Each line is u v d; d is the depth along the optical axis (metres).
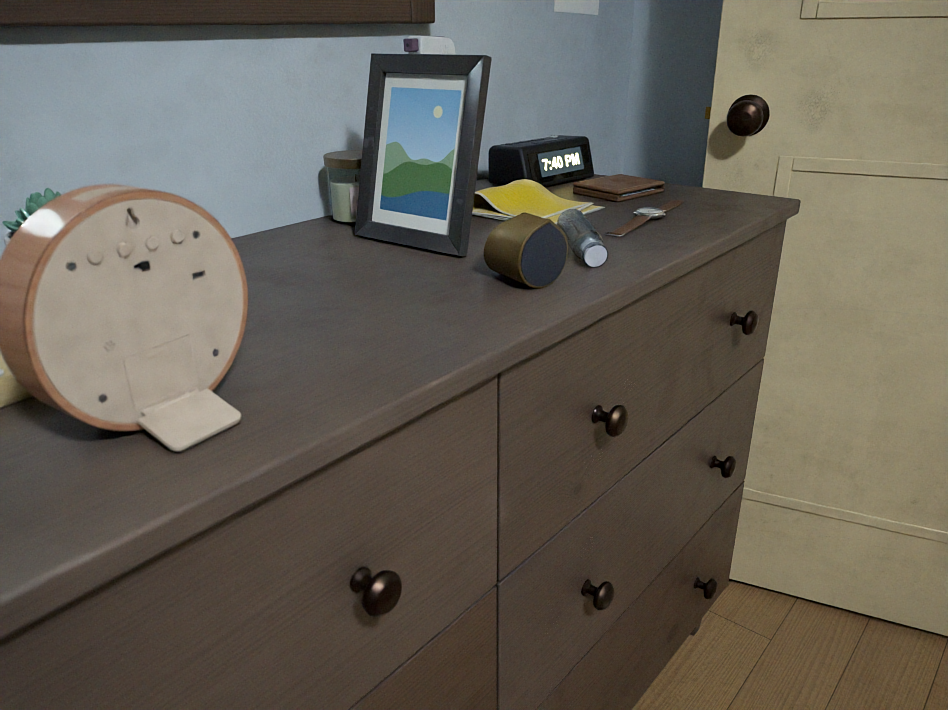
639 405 0.865
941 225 1.149
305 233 0.944
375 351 0.597
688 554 1.151
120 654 0.412
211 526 0.423
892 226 1.177
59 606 0.365
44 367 0.417
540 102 1.360
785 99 1.174
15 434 0.481
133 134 0.817
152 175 0.845
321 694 0.554
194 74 0.852
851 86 1.130
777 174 1.216
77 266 0.419
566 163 1.206
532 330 0.635
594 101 1.495
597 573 0.896
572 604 0.863
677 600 1.168
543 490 0.739
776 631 1.425
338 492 0.513
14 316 0.407
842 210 1.199
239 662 0.482
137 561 0.391
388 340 0.618
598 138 1.541
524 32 1.276
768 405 1.371
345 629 0.557
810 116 1.168
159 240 0.457
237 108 0.904
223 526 0.444
